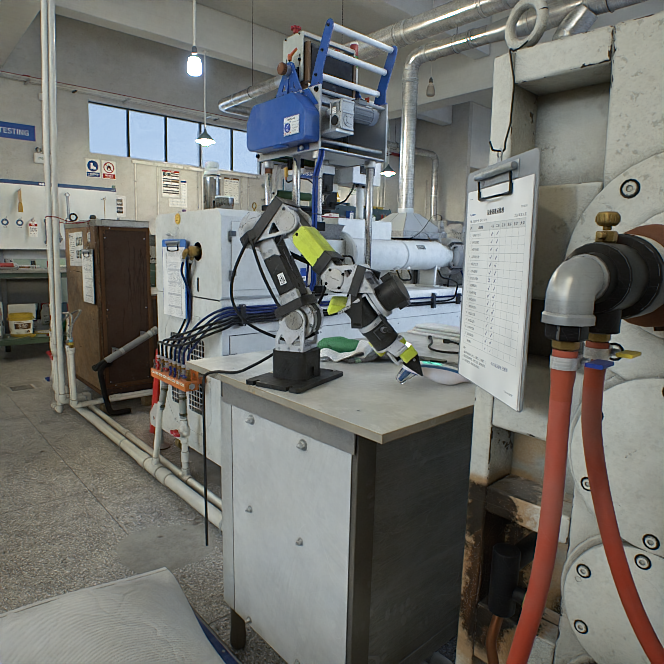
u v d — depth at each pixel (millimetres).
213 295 1990
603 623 671
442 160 10780
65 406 3173
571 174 748
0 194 4431
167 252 2213
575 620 699
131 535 1755
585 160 732
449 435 1028
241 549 1160
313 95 2127
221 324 1952
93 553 1641
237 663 1088
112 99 7280
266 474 1054
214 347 2019
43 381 3753
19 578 1497
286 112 2145
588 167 730
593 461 423
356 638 906
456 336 1590
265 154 2418
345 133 2110
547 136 770
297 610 1012
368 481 873
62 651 921
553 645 751
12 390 3486
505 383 689
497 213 715
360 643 916
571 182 750
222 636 1298
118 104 7345
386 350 1000
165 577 1289
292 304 1005
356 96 2494
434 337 1649
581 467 679
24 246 4610
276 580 1061
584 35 647
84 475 2212
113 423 2764
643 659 635
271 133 2237
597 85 710
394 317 2627
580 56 653
